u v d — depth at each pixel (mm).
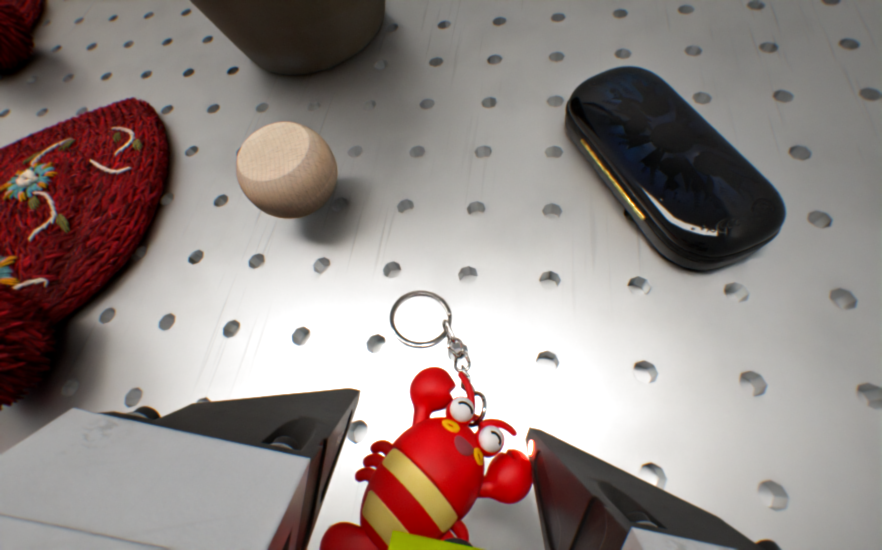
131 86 415
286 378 250
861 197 243
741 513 186
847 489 184
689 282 237
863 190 244
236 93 382
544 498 114
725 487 191
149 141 341
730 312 226
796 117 274
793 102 280
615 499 93
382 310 260
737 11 326
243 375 255
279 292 278
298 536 77
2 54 436
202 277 294
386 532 109
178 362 266
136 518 54
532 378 227
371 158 319
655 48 323
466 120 321
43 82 445
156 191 326
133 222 305
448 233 277
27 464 58
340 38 349
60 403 267
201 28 442
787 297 224
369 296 266
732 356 216
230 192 327
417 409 134
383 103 344
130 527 53
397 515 109
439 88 342
